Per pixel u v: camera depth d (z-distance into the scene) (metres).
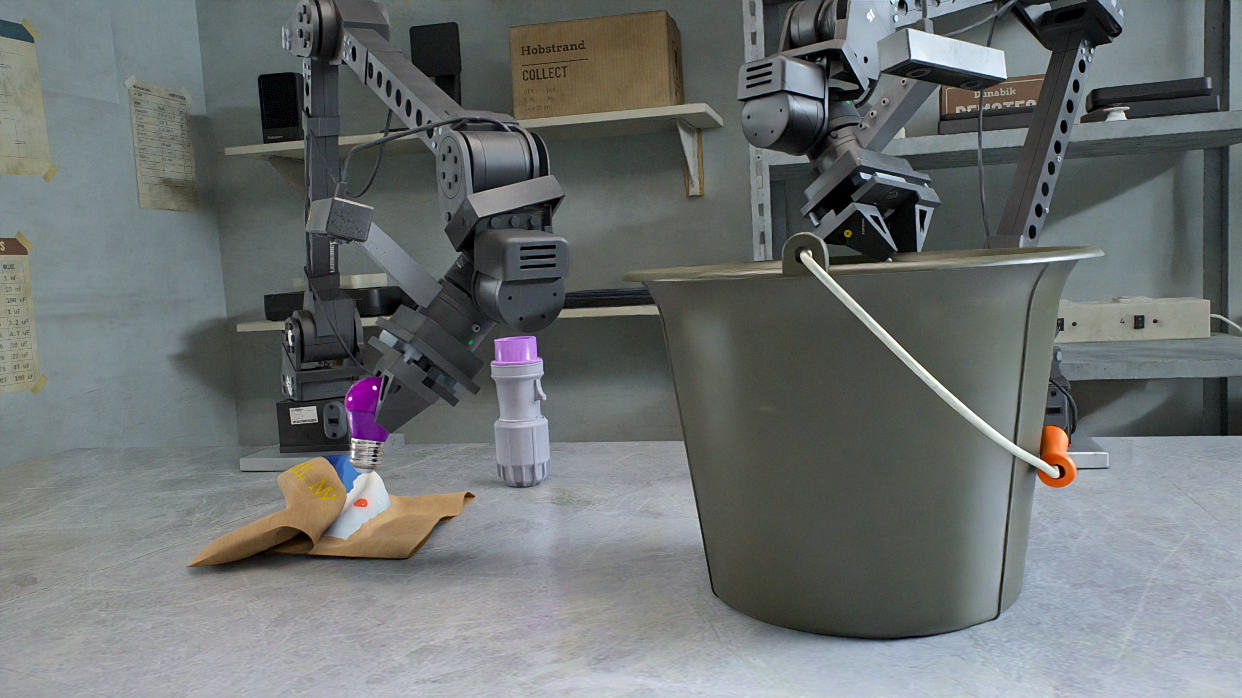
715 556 0.675
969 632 0.613
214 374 2.501
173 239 2.367
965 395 0.575
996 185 2.083
